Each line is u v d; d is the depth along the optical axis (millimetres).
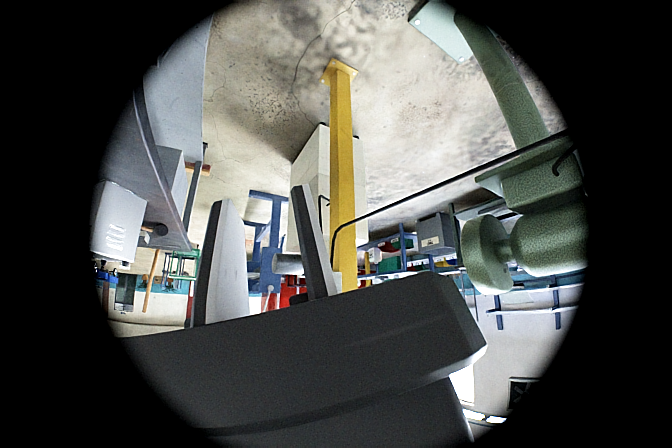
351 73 1110
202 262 73
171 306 14558
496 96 635
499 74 603
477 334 55
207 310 61
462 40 876
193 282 6383
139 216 592
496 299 4257
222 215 89
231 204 98
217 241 79
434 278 56
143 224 855
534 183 482
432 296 52
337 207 858
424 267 5681
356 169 1483
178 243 1189
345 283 777
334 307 51
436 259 5296
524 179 504
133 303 13305
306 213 88
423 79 1139
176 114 1112
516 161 492
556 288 3201
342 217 847
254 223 3435
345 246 818
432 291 53
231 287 78
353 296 52
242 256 99
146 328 12270
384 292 53
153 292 14174
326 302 52
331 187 932
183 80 913
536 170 480
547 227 453
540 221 475
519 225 521
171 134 1262
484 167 442
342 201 867
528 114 534
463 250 602
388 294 53
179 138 1305
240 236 102
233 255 87
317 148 1386
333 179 925
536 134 515
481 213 2552
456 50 932
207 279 68
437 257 5272
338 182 883
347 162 936
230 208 96
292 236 1592
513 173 529
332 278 67
